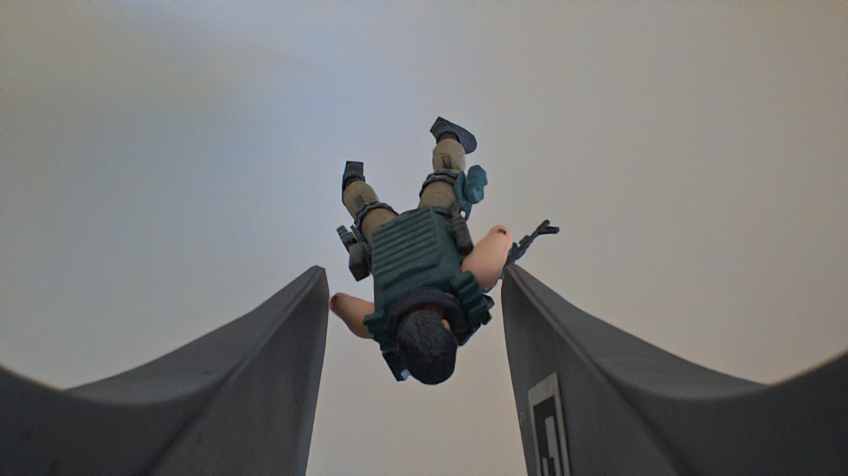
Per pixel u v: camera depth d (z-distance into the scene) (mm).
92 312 256
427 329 116
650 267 411
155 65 232
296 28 250
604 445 78
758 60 384
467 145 202
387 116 283
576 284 384
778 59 392
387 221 161
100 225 244
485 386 381
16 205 229
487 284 131
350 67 267
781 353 537
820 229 490
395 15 267
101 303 256
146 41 228
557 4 302
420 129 294
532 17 299
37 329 248
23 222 232
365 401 341
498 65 300
